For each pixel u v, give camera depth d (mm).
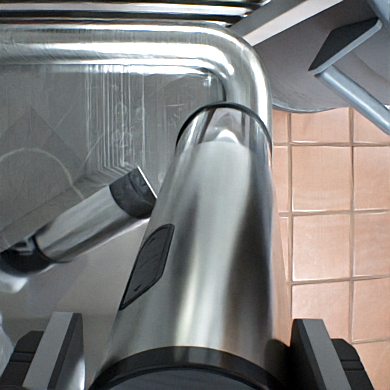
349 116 1570
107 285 378
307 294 1559
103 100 543
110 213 376
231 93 540
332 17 794
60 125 535
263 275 181
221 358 134
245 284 169
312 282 1563
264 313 162
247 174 251
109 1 712
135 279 184
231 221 203
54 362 133
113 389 134
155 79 553
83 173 542
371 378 1614
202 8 717
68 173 539
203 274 169
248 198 228
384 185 1598
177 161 278
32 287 367
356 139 1575
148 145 554
